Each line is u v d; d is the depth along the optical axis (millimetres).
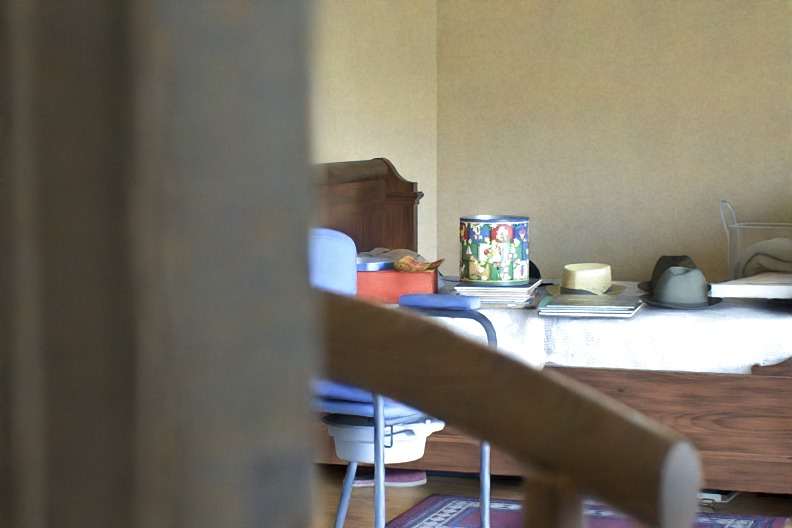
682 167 6983
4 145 406
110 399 427
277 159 471
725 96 6863
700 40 6905
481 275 5743
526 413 1023
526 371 1033
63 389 415
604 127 7162
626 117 7104
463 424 1047
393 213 6833
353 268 5020
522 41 7346
